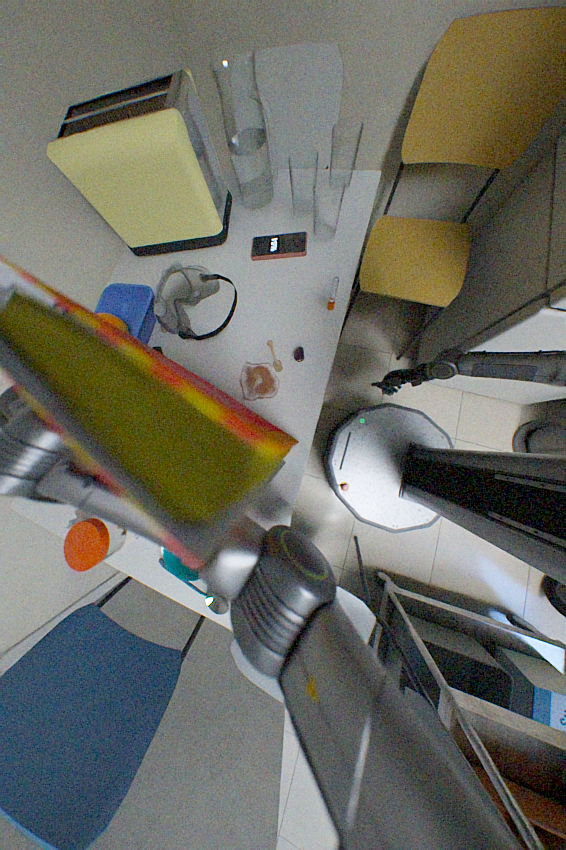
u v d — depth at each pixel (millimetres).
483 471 436
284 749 846
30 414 164
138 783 425
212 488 73
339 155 689
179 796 424
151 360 88
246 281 451
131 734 338
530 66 428
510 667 636
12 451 151
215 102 641
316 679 132
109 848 352
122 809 391
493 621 710
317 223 451
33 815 263
